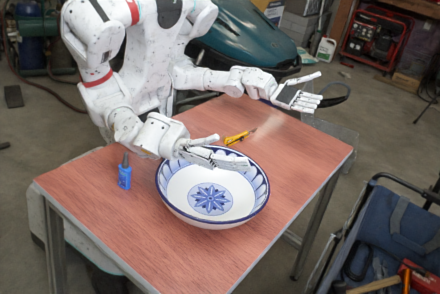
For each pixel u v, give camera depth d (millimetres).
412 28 4484
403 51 4626
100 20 945
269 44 2330
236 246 897
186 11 1205
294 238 1660
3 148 2099
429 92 4266
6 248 1581
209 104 1476
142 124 982
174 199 961
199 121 1351
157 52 1188
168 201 866
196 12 1269
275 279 1714
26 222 1714
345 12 4319
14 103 2481
